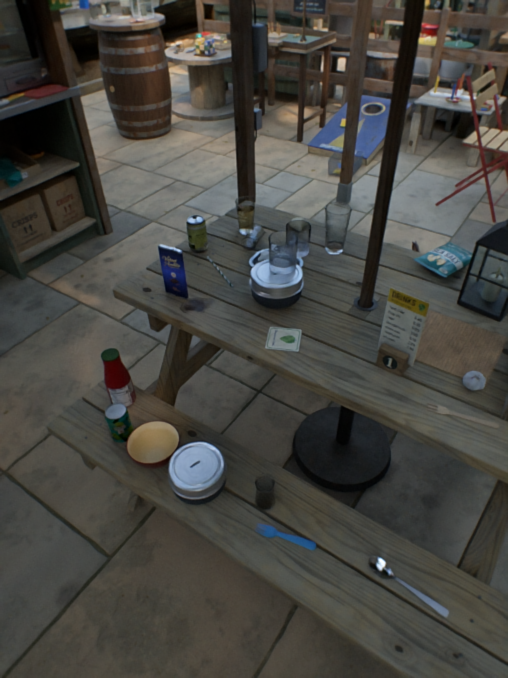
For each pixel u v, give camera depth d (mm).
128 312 2633
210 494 1265
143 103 4288
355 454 1864
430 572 1166
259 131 4662
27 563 1638
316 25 8371
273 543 1225
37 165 2779
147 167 4070
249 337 1353
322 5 4367
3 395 2202
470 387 1176
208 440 1462
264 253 1597
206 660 1421
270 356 1295
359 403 1171
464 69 4300
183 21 7212
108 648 1448
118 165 4111
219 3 4928
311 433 1949
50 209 2935
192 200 3610
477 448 1070
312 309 1442
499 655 1038
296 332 1362
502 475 1037
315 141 4210
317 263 1624
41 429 2057
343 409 1759
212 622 1494
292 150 4300
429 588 1139
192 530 1272
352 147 3244
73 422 1521
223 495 1326
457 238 3149
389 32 7797
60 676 1397
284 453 1946
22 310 2660
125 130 4498
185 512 1291
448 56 4058
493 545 1249
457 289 1508
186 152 4298
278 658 1420
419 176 3856
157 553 1655
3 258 2844
